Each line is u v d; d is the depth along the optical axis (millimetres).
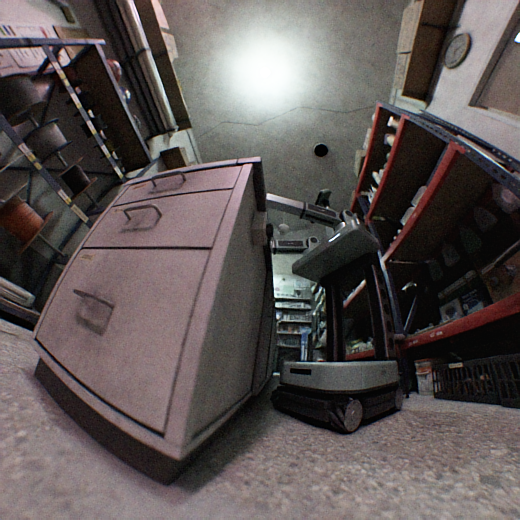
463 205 730
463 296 771
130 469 131
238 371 454
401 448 213
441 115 878
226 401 344
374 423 415
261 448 300
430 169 1079
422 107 1074
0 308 357
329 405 459
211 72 1764
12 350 243
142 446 160
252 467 215
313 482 164
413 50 669
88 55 529
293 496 134
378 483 130
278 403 674
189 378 197
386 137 1158
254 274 645
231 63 1641
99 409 167
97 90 773
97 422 177
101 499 67
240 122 2472
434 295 1160
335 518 85
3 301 375
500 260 295
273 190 3624
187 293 275
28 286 691
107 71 652
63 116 715
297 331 4981
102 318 267
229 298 363
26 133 509
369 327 2871
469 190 630
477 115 536
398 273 1591
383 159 1578
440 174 630
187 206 416
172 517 78
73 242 1075
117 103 906
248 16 1056
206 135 2721
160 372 205
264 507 113
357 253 965
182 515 84
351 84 1611
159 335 238
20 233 512
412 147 998
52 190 820
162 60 1218
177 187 490
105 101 869
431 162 1023
